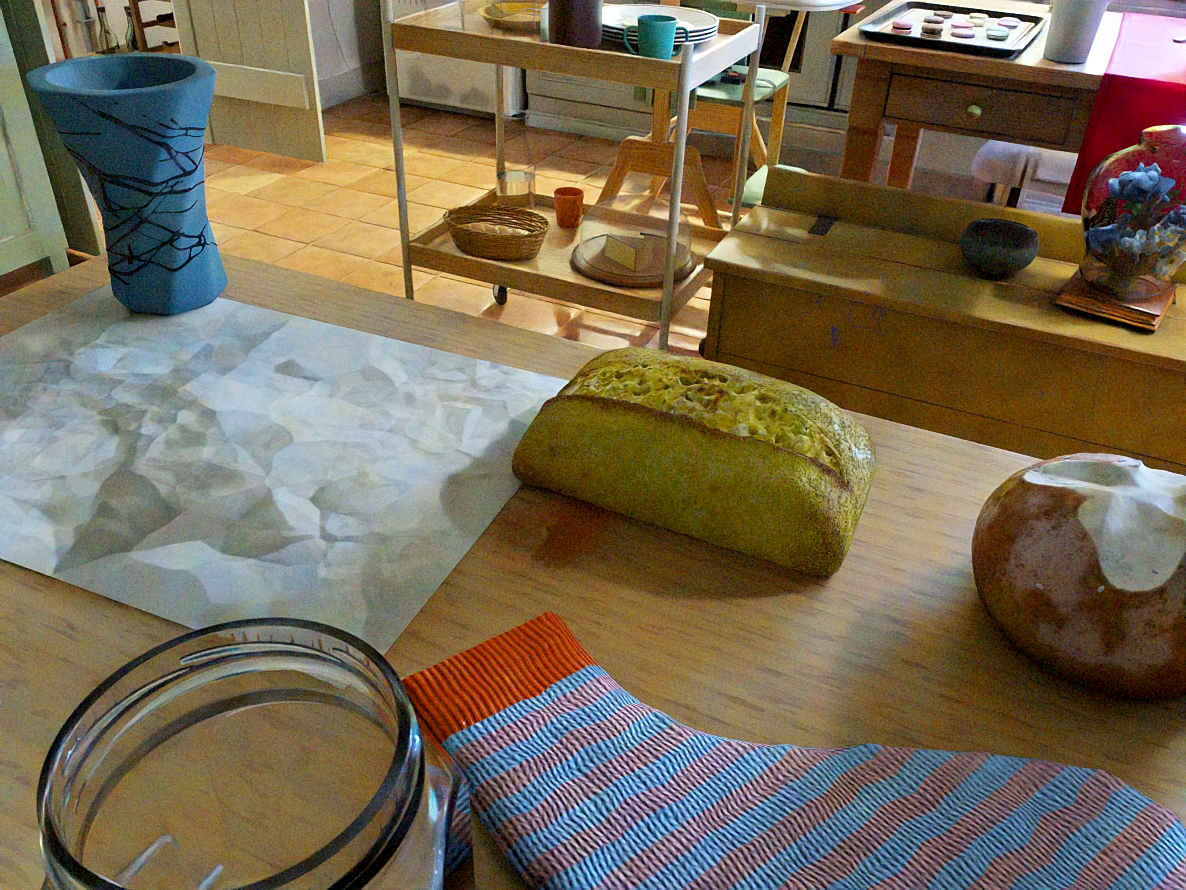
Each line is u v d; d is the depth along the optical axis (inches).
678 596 14.07
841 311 67.10
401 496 15.75
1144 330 60.85
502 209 85.26
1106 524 12.21
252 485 15.85
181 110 18.43
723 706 12.40
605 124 150.27
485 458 16.72
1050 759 11.89
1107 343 59.50
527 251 81.49
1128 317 60.82
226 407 17.77
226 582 13.93
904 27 76.18
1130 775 11.73
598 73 67.01
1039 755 11.93
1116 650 11.94
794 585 14.35
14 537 14.58
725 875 10.10
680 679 12.75
